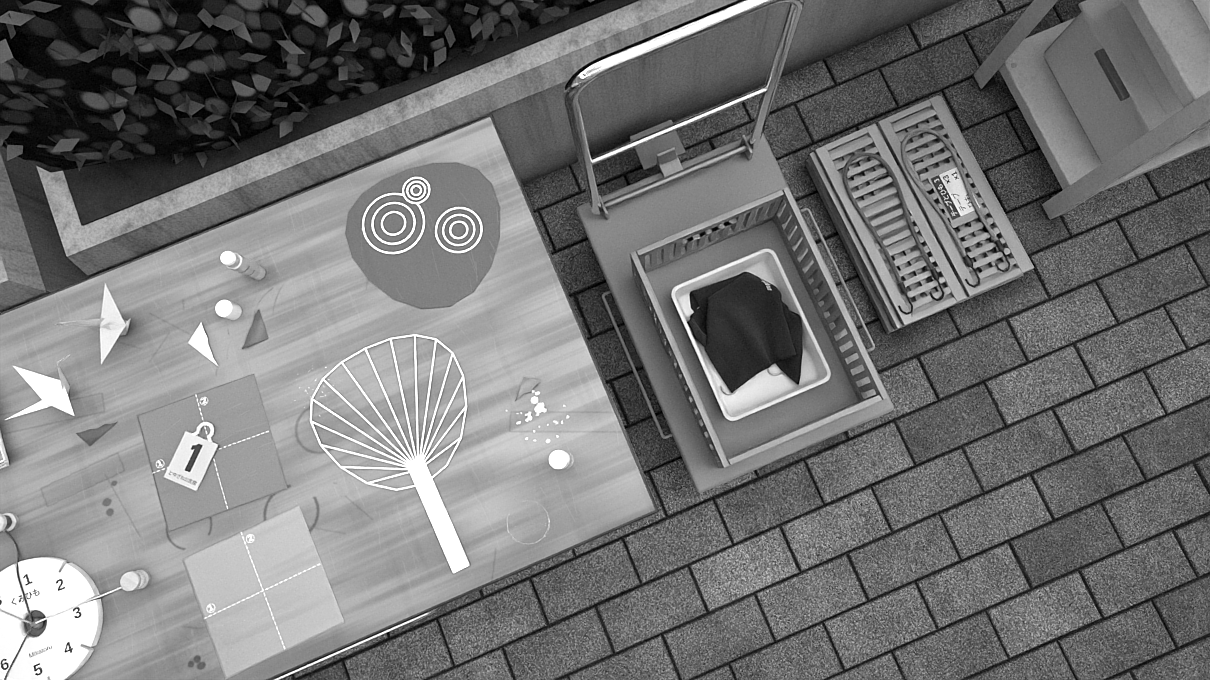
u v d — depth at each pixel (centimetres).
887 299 167.4
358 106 134.9
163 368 104.9
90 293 106.7
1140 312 172.3
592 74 107.3
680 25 107.5
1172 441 168.2
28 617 100.7
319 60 122.0
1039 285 173.8
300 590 100.2
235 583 100.5
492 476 101.6
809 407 155.0
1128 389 170.0
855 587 165.6
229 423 103.5
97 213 133.3
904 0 171.0
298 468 102.4
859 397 153.2
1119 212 175.7
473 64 135.4
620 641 165.4
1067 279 173.8
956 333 172.8
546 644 165.7
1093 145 164.8
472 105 137.7
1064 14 182.8
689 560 167.4
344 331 104.9
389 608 99.5
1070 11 182.9
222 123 125.4
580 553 168.3
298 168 135.0
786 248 159.8
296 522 101.4
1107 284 173.4
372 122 134.7
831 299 145.2
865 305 174.3
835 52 182.0
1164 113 148.3
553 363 103.5
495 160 107.8
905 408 170.7
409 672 165.6
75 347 105.6
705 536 168.0
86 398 104.6
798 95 181.9
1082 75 159.7
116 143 122.3
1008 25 182.8
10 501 102.9
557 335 104.0
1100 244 174.8
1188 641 162.3
